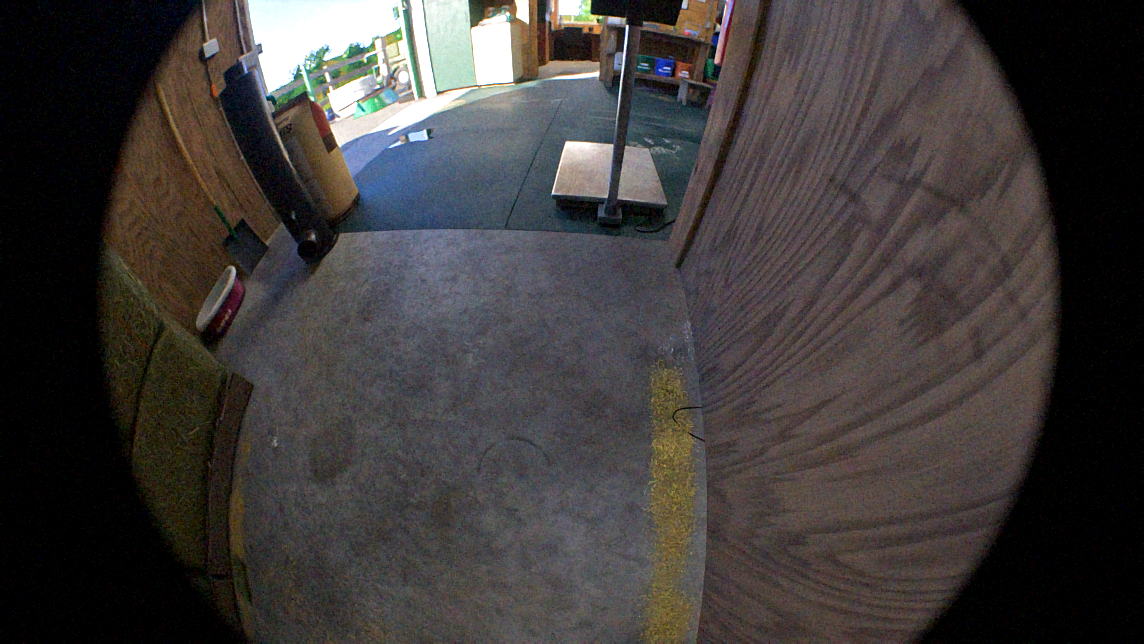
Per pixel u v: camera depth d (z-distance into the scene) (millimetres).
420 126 1876
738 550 310
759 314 438
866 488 135
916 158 100
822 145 247
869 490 129
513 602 335
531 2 2182
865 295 202
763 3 231
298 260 897
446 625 262
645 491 511
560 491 510
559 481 524
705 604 305
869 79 122
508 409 619
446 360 682
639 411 628
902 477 94
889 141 131
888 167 144
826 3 112
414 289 818
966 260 61
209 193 422
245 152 378
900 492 87
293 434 469
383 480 469
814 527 182
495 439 573
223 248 641
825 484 200
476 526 444
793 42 224
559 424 604
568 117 1837
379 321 738
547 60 4236
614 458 559
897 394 136
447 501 470
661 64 2447
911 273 133
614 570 397
